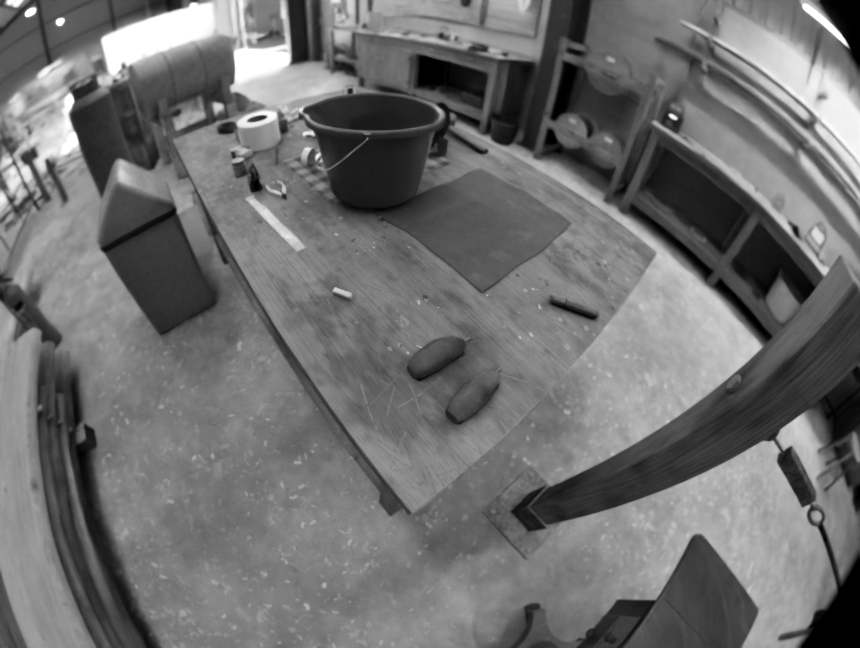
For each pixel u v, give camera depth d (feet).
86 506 2.867
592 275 2.414
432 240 2.582
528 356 1.941
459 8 9.698
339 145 2.256
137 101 7.060
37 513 1.886
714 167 4.751
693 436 1.218
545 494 3.043
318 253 2.473
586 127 8.136
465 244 2.557
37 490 2.083
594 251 2.613
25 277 5.158
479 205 2.920
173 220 4.024
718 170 4.685
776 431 0.712
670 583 1.082
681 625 0.824
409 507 1.414
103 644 1.335
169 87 6.535
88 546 2.344
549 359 1.926
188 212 5.701
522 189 3.173
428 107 2.573
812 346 0.508
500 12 8.583
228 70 7.475
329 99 2.615
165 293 4.655
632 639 0.902
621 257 2.591
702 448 1.168
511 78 9.220
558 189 3.266
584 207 3.076
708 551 1.123
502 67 8.690
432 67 12.642
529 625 2.400
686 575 1.071
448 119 3.572
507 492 3.682
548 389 1.798
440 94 11.422
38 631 1.080
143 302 4.457
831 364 0.406
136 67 5.647
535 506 3.011
